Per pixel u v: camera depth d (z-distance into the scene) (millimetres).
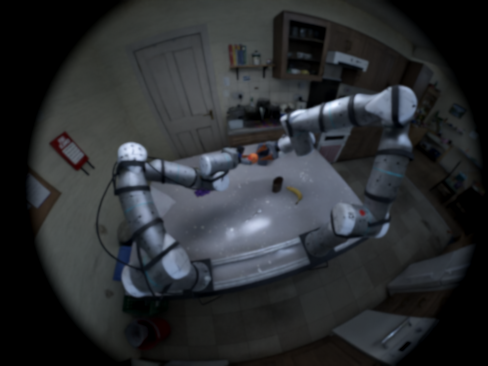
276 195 967
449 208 1361
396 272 986
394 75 1212
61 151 460
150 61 945
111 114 992
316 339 730
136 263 267
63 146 474
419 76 978
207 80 1308
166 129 1630
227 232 785
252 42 1071
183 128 1704
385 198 298
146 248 278
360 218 344
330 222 444
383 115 233
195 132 1807
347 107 307
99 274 615
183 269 302
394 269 1016
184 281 386
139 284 237
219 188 592
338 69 1408
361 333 505
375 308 786
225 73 1291
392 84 1333
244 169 1170
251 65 1153
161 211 884
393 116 211
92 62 589
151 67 997
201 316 903
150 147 1753
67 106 472
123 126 1203
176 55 998
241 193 990
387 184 291
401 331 318
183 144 1914
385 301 732
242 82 1421
